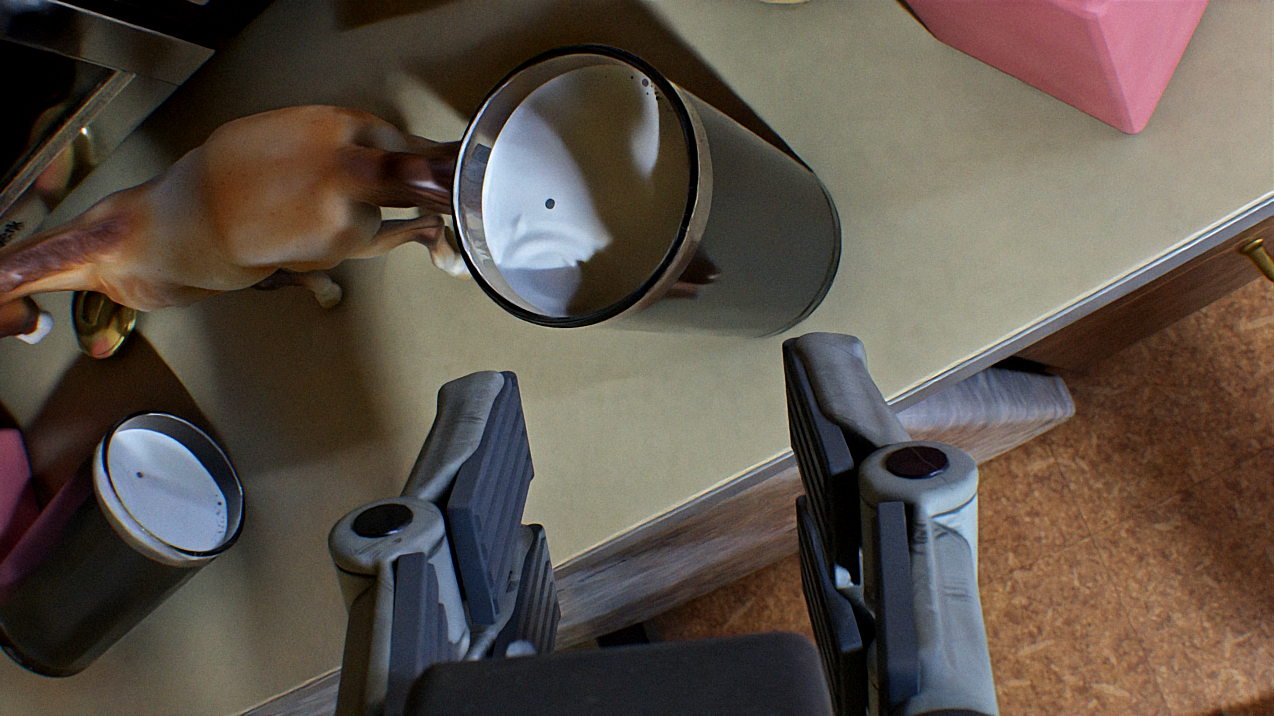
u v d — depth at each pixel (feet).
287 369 1.667
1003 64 1.175
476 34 1.551
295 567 1.640
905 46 1.285
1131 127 1.125
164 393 1.786
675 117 0.989
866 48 1.305
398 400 1.572
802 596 4.353
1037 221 1.209
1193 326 3.776
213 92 1.778
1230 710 3.624
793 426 0.643
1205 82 1.133
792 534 3.077
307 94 1.684
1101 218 1.178
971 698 0.388
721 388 1.362
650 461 1.397
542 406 1.469
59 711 1.882
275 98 1.714
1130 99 1.029
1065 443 3.953
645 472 1.399
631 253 1.001
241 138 1.178
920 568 0.439
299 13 1.704
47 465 1.920
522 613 0.620
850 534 0.533
